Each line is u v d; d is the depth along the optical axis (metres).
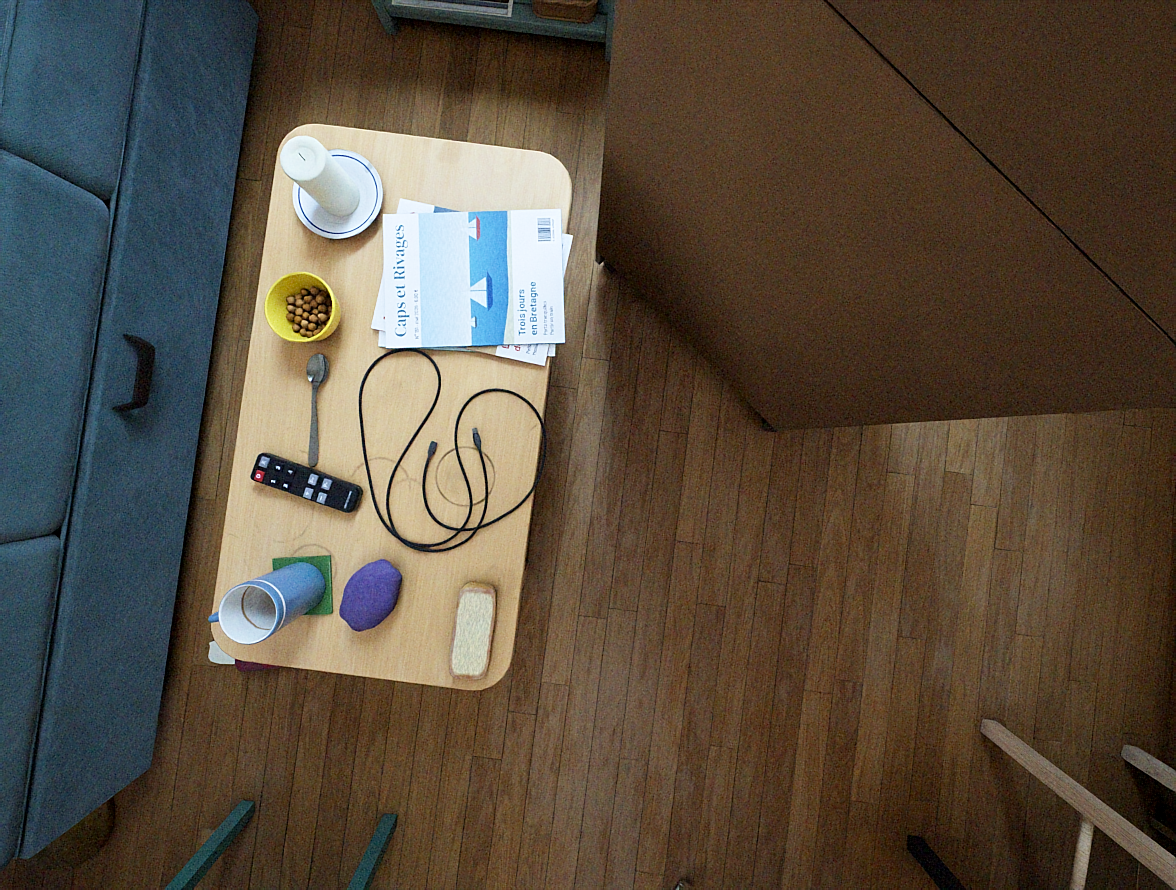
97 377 0.744
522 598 0.996
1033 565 0.996
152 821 0.985
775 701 0.990
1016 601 0.994
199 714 0.990
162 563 0.901
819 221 0.402
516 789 0.987
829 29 0.280
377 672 0.596
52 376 0.673
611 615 0.995
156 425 0.852
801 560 0.997
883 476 1.000
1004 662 0.992
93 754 0.810
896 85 0.275
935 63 0.252
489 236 0.596
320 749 0.988
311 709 0.990
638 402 1.004
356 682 0.992
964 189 0.290
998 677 0.991
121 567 0.819
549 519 0.999
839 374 0.563
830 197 0.373
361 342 0.606
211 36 0.864
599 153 1.016
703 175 0.475
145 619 0.879
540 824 0.985
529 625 0.994
